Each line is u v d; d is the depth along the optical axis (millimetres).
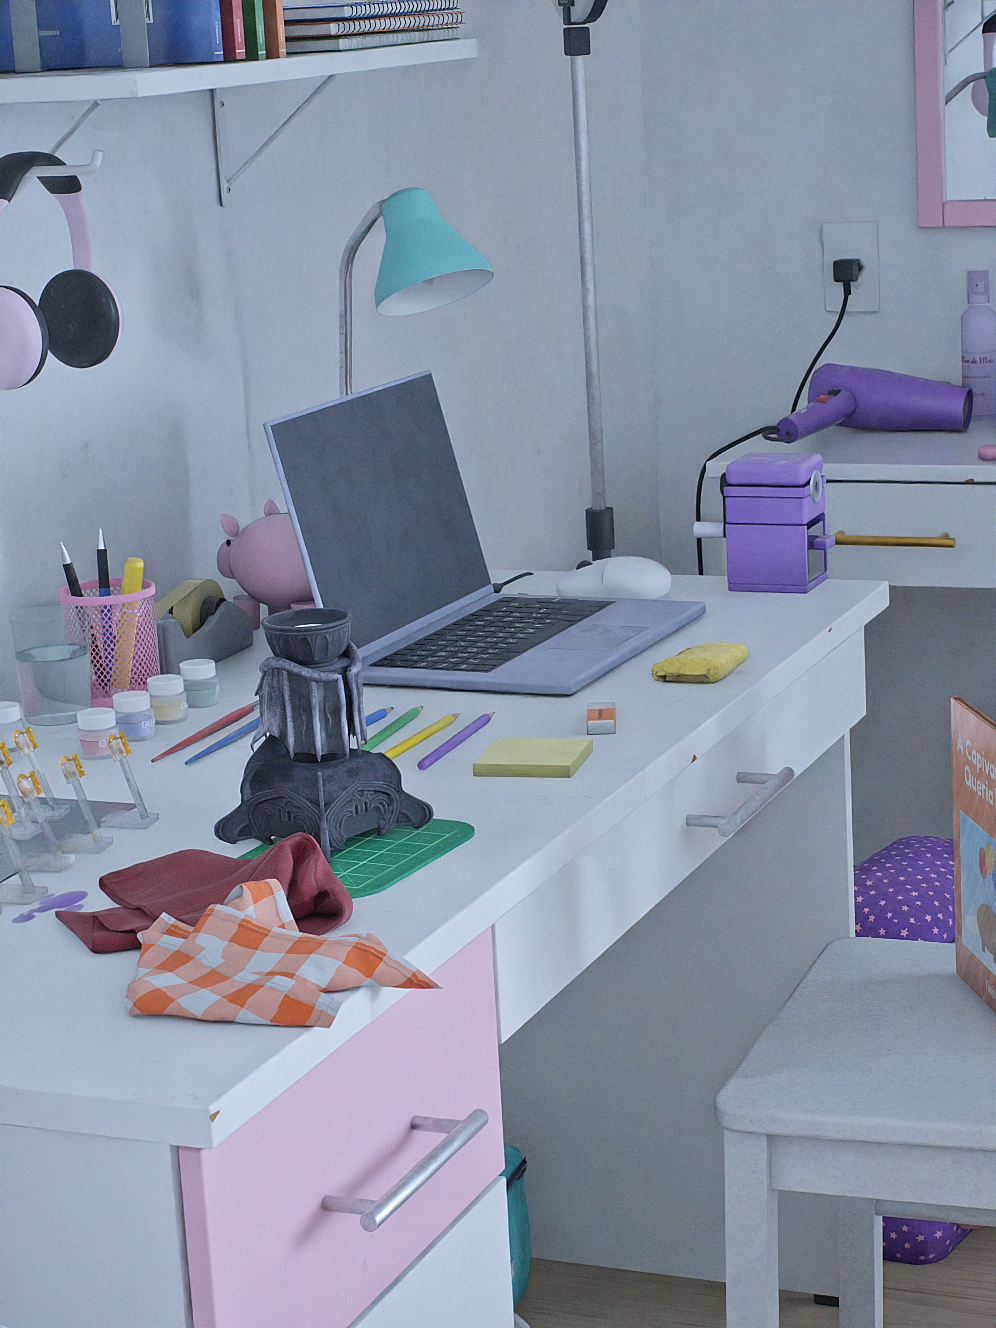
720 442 3969
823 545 2771
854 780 4007
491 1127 1974
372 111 3137
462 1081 1925
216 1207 1613
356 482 2589
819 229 3845
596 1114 2998
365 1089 1786
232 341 2866
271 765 2035
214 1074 1624
